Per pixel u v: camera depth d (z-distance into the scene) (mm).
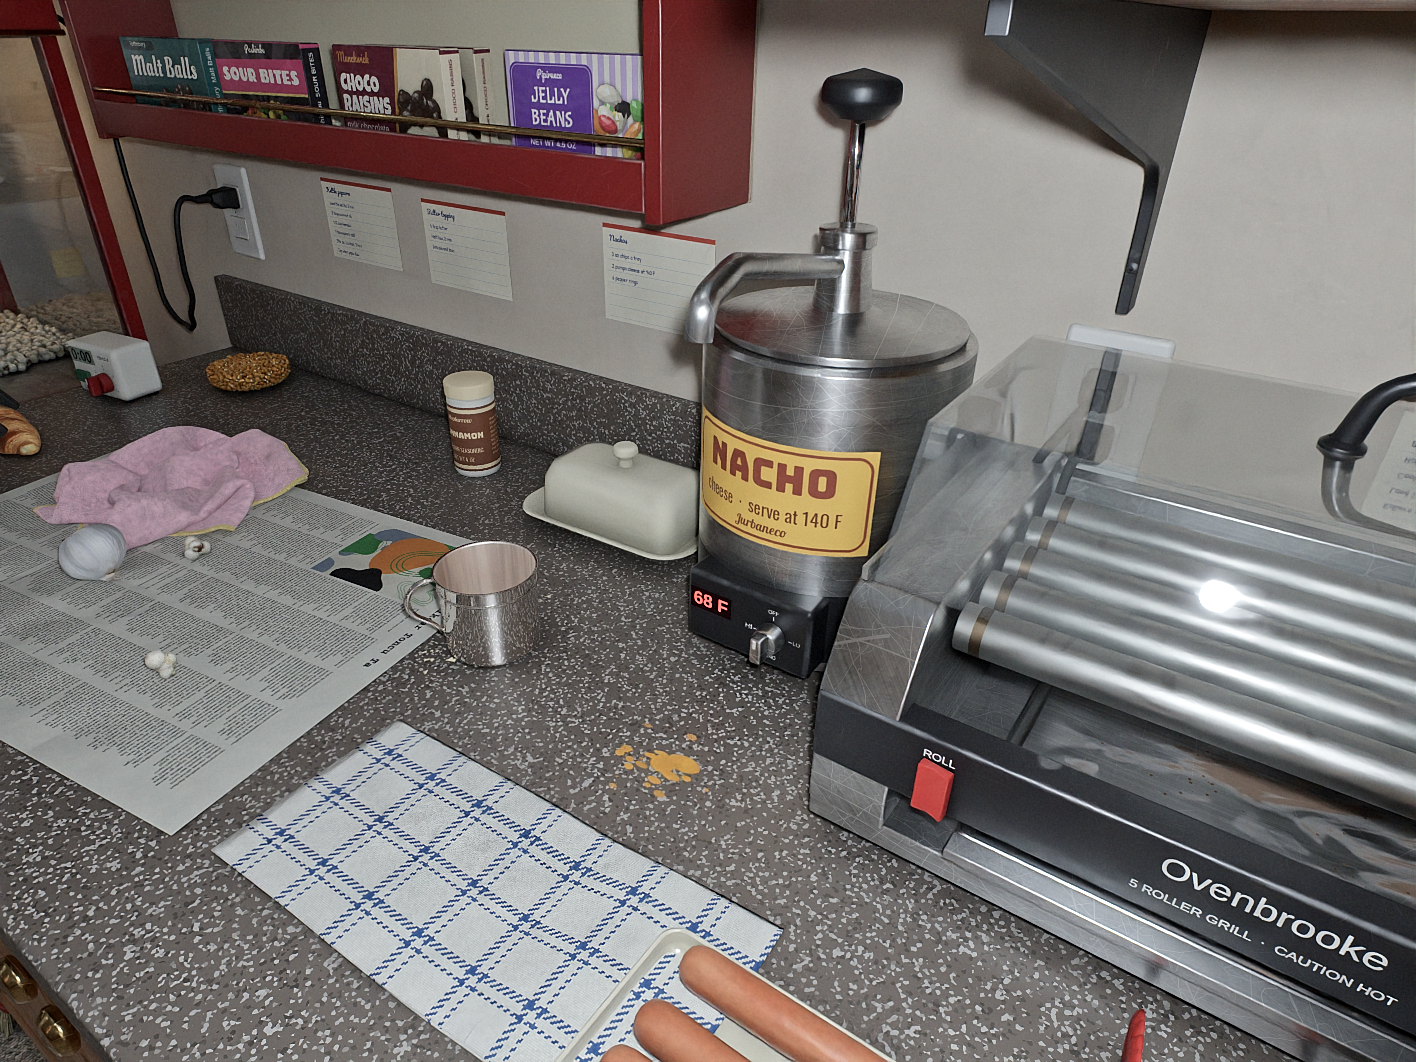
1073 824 411
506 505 872
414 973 440
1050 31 291
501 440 1006
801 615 587
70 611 706
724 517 614
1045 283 627
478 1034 413
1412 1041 383
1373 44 481
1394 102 485
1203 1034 422
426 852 505
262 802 539
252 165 1108
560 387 923
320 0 909
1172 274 579
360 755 569
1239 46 513
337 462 951
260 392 1125
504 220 899
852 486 558
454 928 462
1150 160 501
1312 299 542
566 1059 394
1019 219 619
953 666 516
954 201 640
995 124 604
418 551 792
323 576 755
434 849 507
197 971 443
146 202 1293
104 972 442
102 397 1103
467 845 509
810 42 653
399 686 634
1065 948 460
